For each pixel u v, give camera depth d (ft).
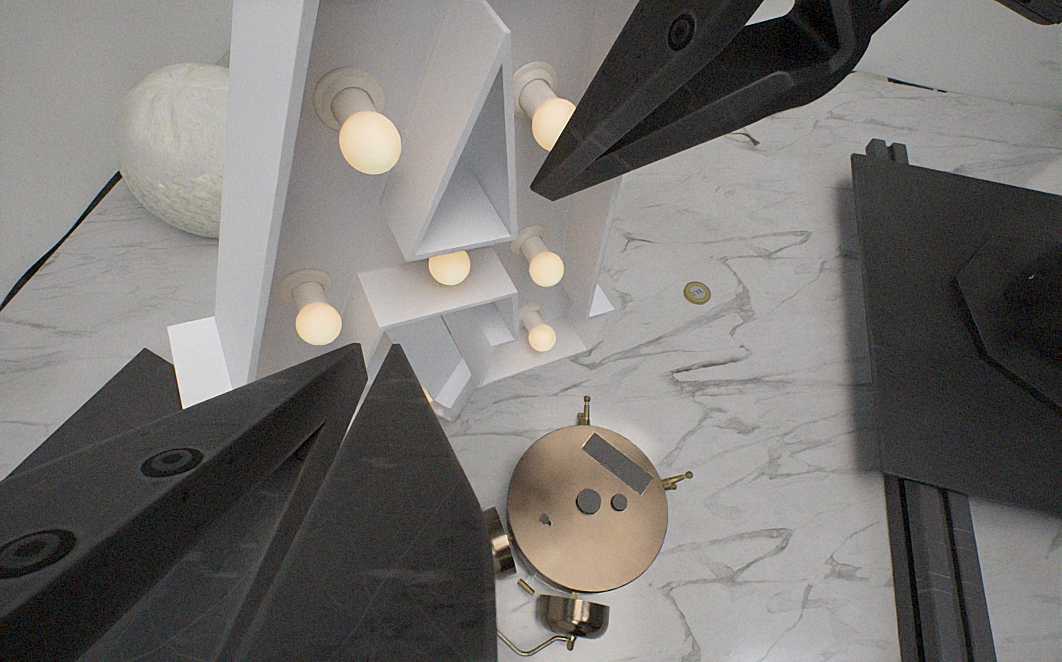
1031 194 1.844
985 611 1.180
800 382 1.594
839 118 2.239
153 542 0.175
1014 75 2.257
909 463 1.325
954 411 1.404
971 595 1.195
